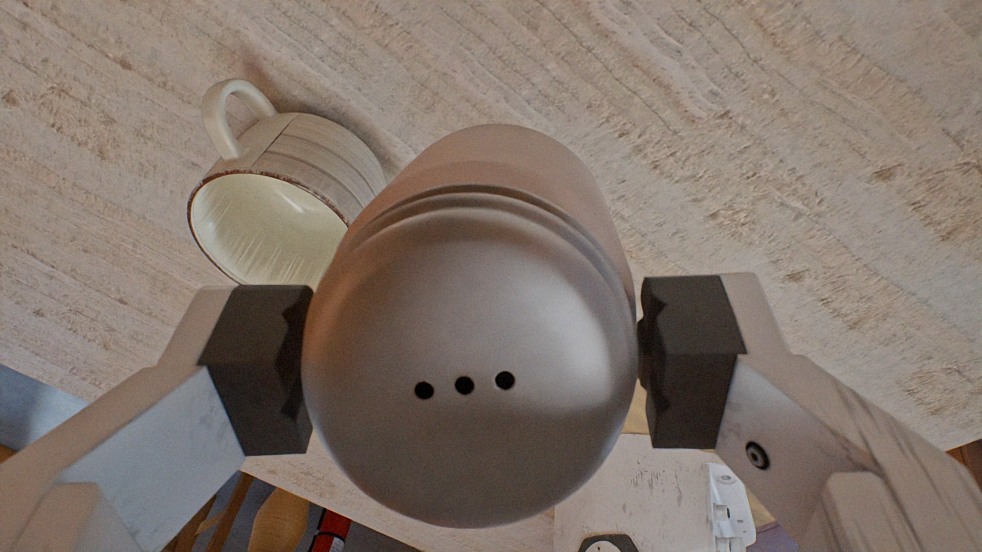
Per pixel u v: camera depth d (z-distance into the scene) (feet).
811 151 1.328
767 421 0.261
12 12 1.414
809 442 0.244
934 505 0.207
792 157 1.344
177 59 1.427
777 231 1.474
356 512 2.825
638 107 1.325
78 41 1.437
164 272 1.932
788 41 1.188
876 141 1.290
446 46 1.304
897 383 1.741
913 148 1.287
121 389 0.262
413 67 1.347
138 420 0.251
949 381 1.705
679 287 0.297
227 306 0.299
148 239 1.844
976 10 1.102
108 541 0.225
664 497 1.892
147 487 0.263
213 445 0.287
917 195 1.355
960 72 1.175
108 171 1.690
